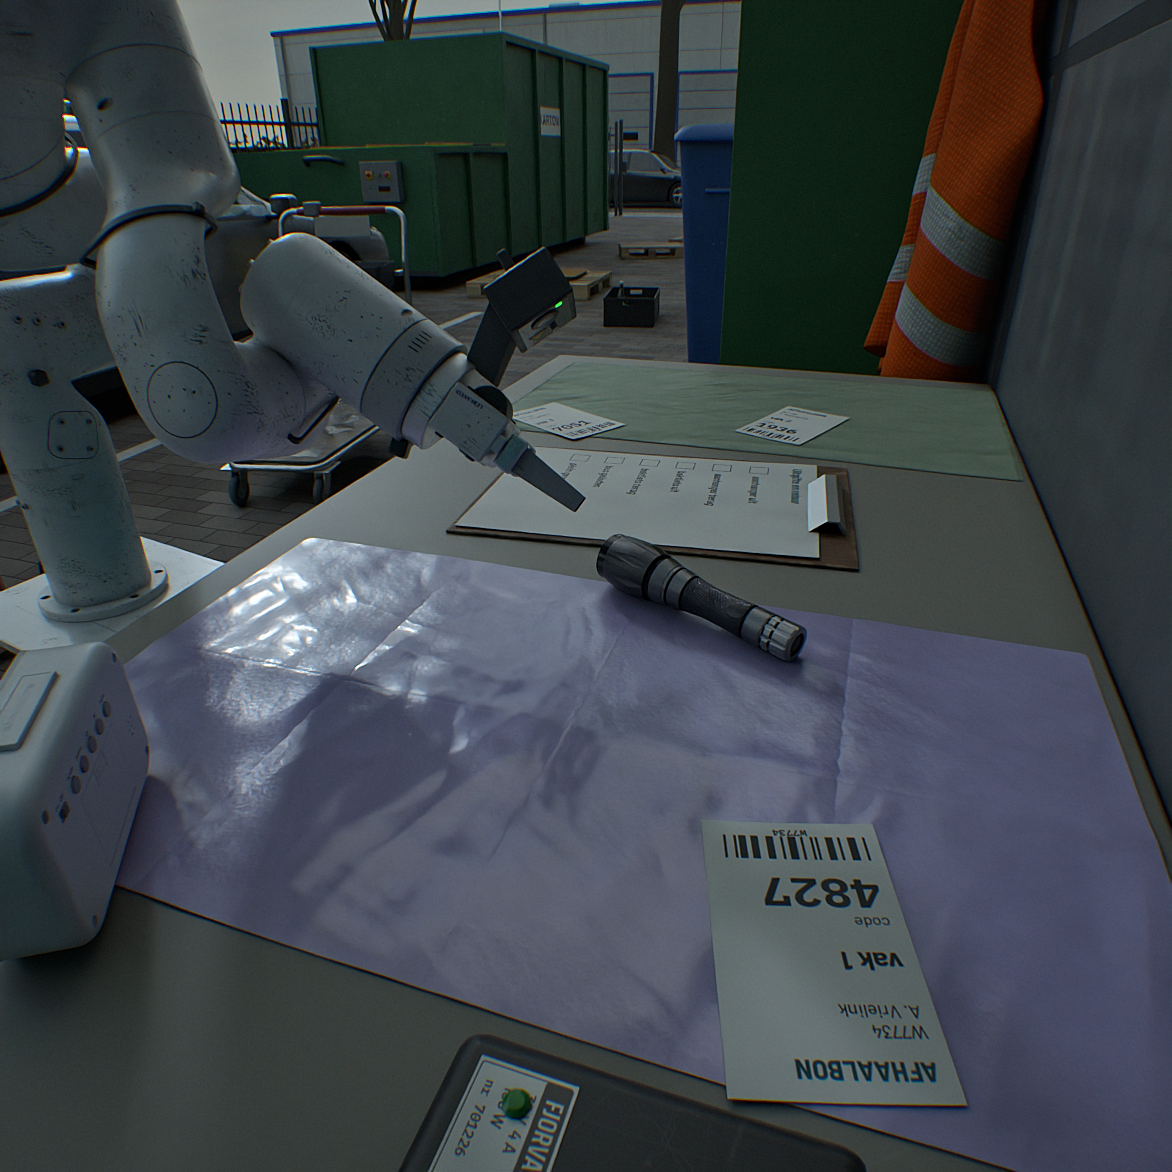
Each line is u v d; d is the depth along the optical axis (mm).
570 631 529
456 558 626
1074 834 364
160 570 861
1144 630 447
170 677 488
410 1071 275
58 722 316
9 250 631
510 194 8901
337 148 8325
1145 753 419
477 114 8632
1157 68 547
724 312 1573
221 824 378
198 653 509
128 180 469
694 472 780
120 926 328
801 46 1327
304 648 515
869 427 911
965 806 381
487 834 372
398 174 7396
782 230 1471
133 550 809
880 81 1314
